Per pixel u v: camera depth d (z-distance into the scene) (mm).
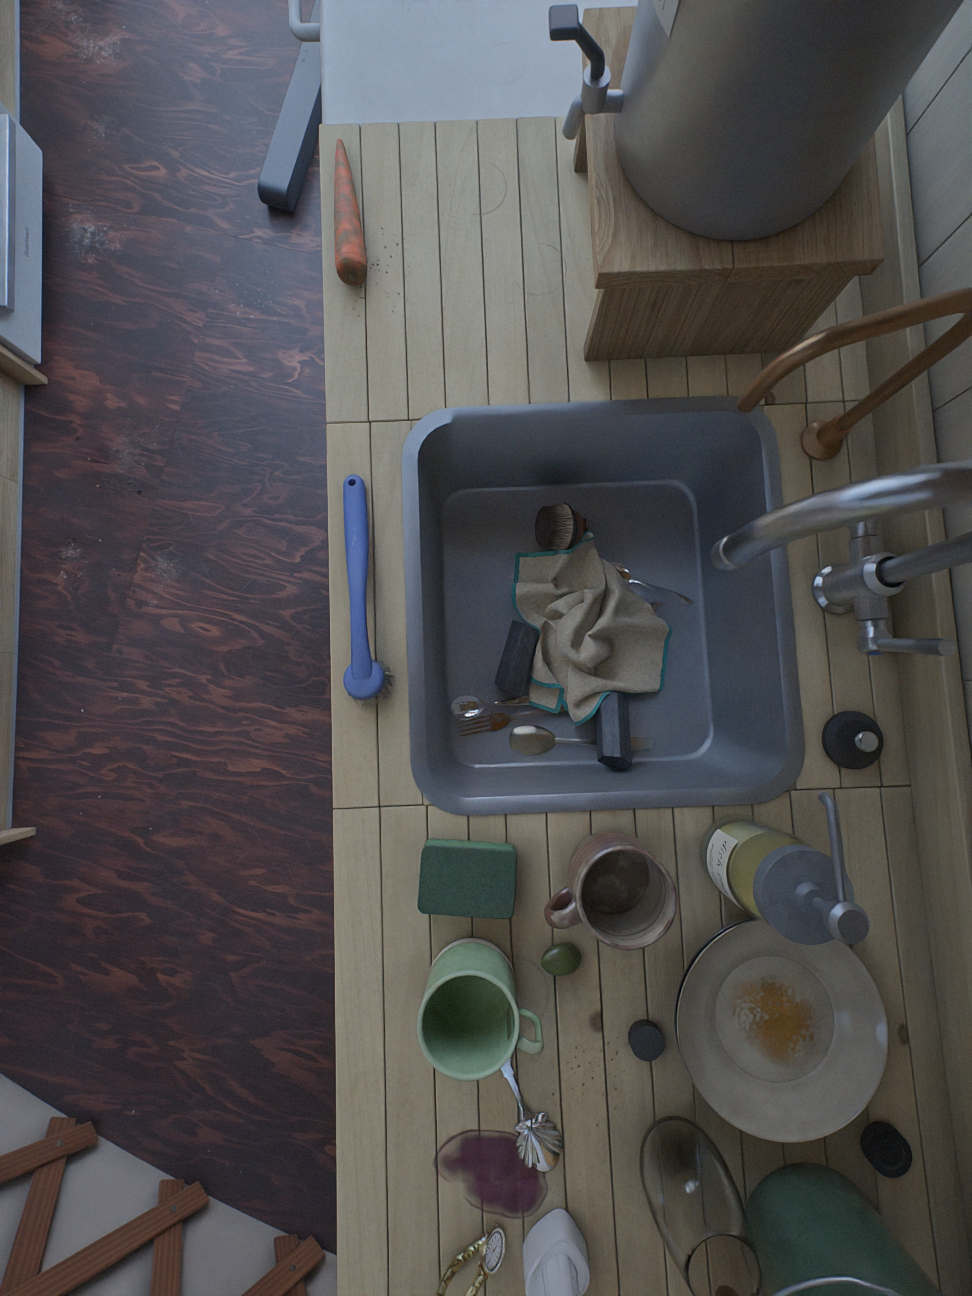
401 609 604
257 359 1575
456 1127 559
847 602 575
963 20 523
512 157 650
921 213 573
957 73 529
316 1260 1323
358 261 606
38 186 1550
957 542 438
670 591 778
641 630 761
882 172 597
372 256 639
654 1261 549
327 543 1529
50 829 1463
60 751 1481
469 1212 552
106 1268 1183
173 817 1466
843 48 351
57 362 1574
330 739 1483
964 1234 551
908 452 571
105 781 1474
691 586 782
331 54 716
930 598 550
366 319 634
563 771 714
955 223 534
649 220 498
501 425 630
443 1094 562
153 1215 1273
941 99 547
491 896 547
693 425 649
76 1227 1224
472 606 780
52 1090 1409
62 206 1614
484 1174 555
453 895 547
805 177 439
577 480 783
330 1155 1395
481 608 780
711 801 584
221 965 1434
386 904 577
